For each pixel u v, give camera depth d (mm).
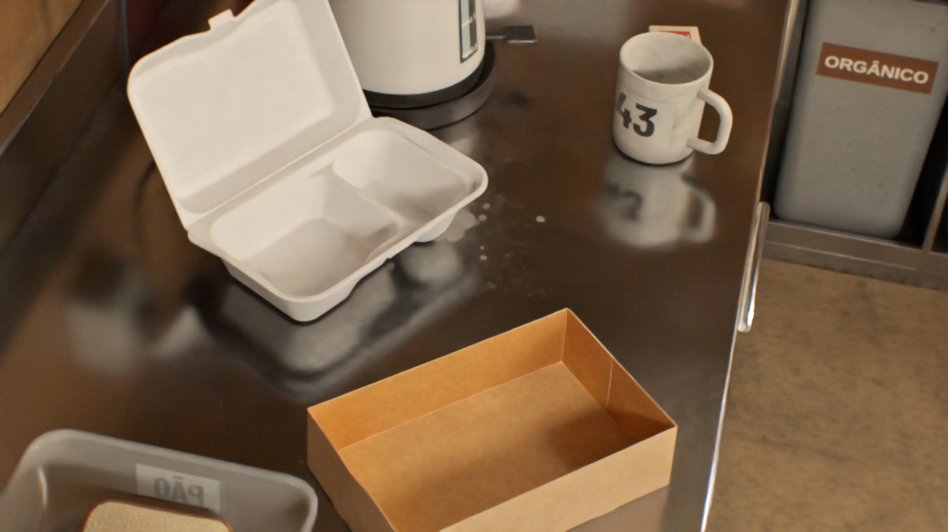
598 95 1619
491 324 1384
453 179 1458
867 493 2481
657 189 1521
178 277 1405
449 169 1458
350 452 1272
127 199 1473
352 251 1436
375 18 1506
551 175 1528
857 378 2651
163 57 1383
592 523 1239
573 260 1446
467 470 1266
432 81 1547
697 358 1369
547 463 1276
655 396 1335
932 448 2552
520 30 1618
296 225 1454
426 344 1364
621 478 1231
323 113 1502
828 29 2592
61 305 1374
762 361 2667
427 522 1229
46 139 1452
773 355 2678
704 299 1420
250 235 1421
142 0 1617
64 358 1331
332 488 1229
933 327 2745
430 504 1241
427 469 1264
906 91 2633
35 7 1435
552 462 1277
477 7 1551
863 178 2758
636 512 1249
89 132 1537
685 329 1392
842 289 2799
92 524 1159
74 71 1485
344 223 1453
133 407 1298
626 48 1529
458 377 1295
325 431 1250
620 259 1450
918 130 2676
